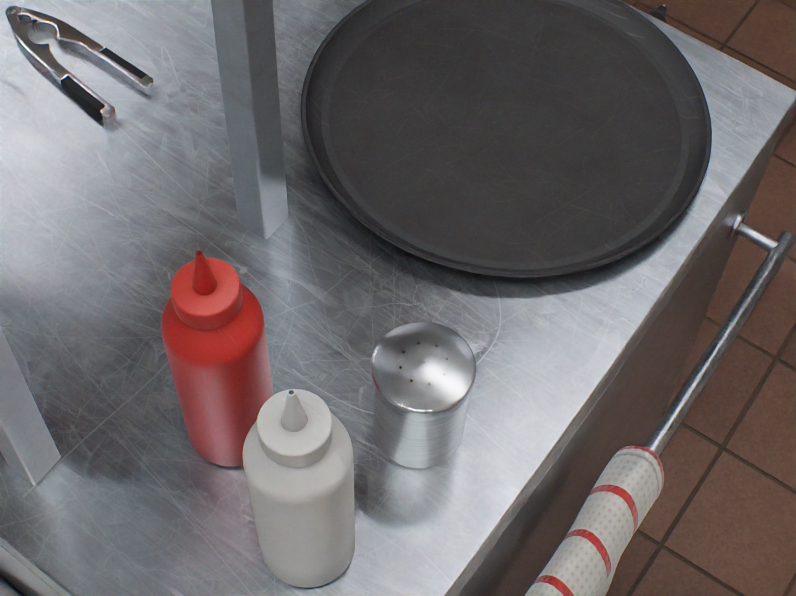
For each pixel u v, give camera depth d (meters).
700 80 1.108
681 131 1.066
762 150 1.067
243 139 0.897
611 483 1.007
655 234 0.985
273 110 0.886
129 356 0.928
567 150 1.048
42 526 0.848
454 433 0.859
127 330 0.941
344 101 1.070
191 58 1.100
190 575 0.834
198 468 0.879
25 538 0.843
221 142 1.047
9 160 1.029
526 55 1.109
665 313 1.049
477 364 0.935
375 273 0.978
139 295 0.959
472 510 0.869
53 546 0.840
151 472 0.876
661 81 1.098
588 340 0.950
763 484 1.874
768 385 1.973
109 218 0.999
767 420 1.937
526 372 0.933
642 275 0.986
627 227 1.005
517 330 0.953
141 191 1.015
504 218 1.006
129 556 0.839
